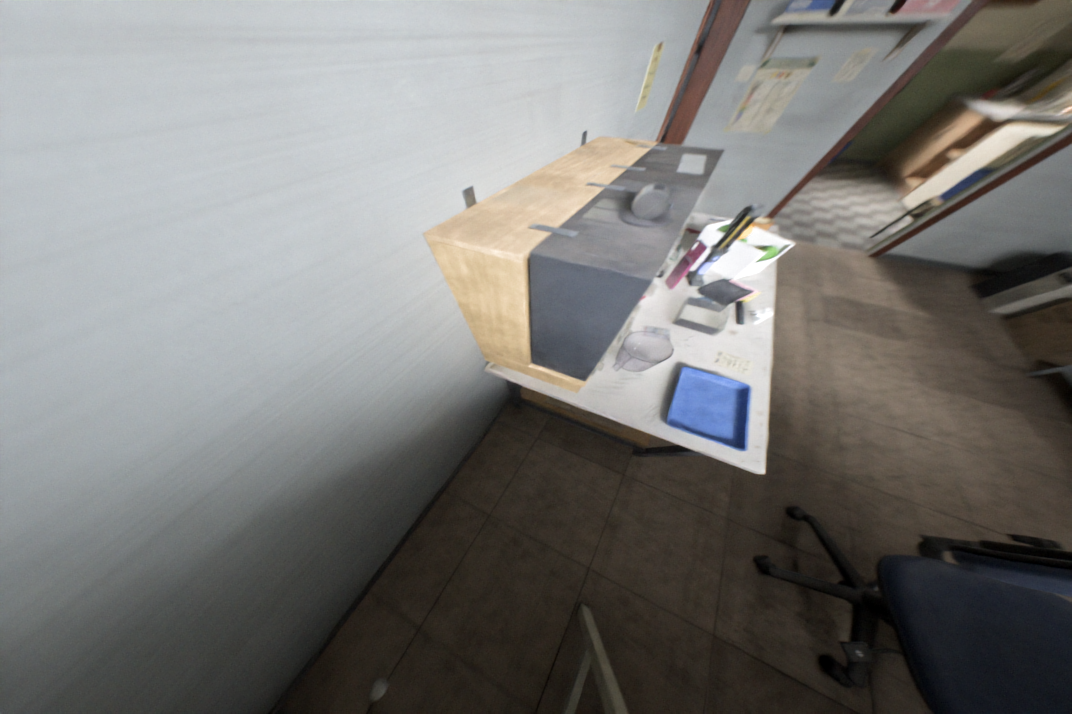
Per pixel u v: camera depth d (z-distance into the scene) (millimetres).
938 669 564
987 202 1792
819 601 919
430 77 253
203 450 250
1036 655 576
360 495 553
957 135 2802
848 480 1166
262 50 162
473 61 281
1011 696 539
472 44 271
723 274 1031
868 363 1577
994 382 1488
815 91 1671
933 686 555
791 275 2153
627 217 352
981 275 2137
